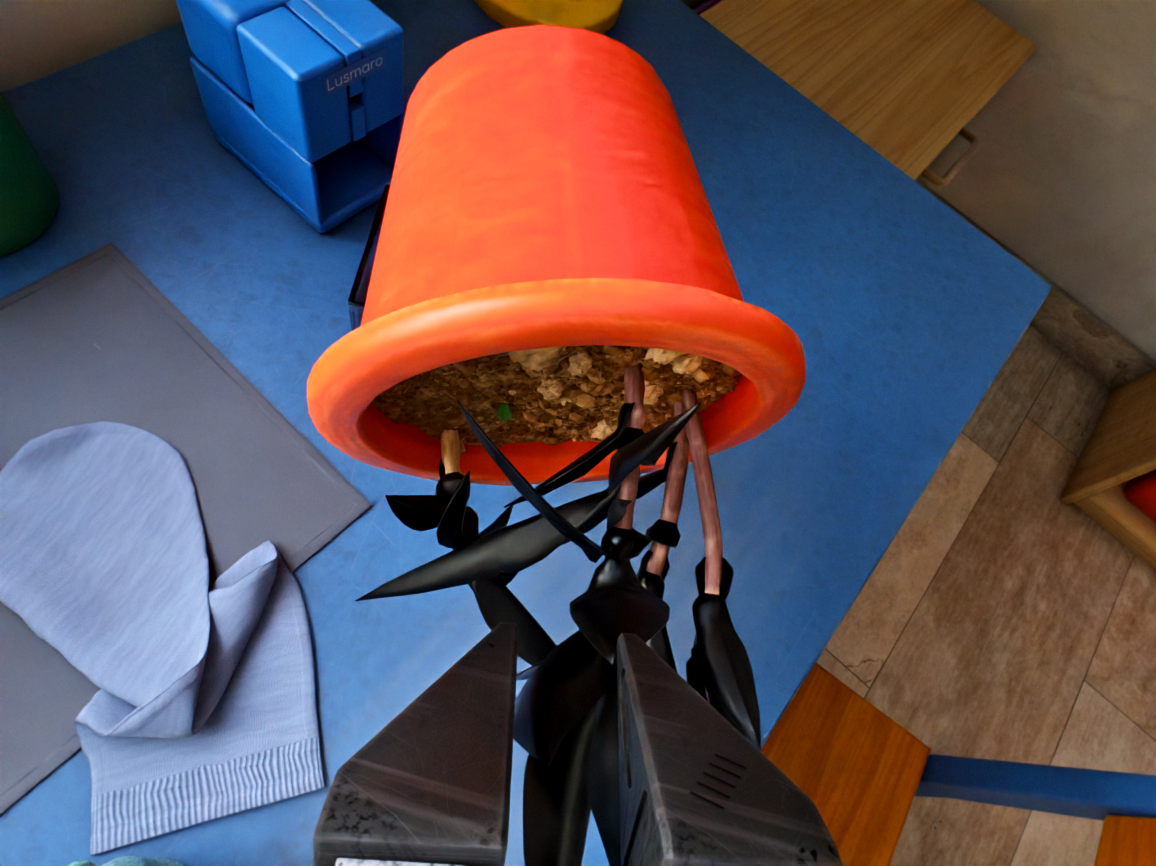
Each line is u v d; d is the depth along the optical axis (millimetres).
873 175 577
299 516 359
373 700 332
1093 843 1103
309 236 433
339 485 370
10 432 345
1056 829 1099
